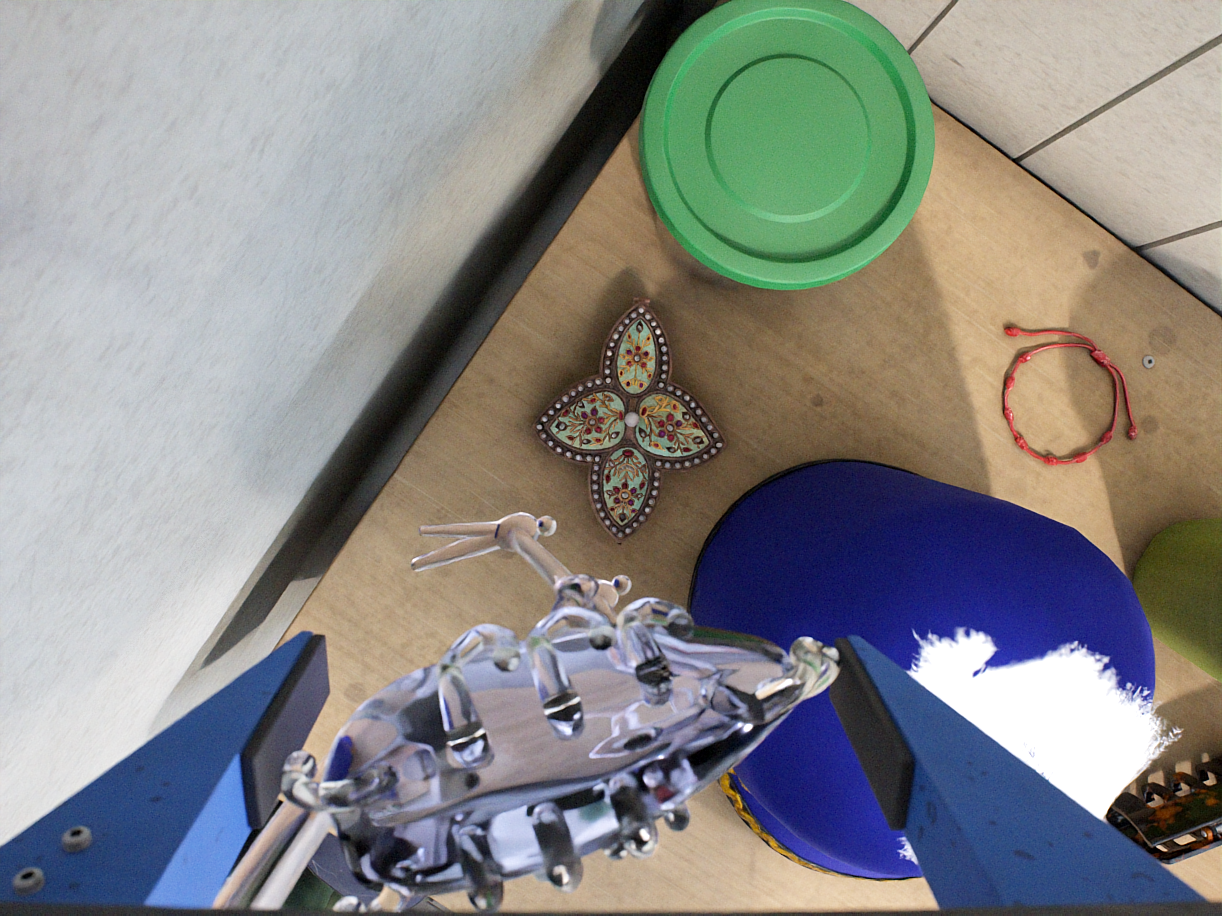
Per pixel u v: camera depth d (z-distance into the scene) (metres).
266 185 0.212
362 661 0.470
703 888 0.480
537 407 0.470
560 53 0.390
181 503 0.302
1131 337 0.480
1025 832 0.098
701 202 0.361
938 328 0.476
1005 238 0.476
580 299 0.469
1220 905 0.059
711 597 0.424
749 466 0.475
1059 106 0.416
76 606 0.278
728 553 0.434
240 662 0.613
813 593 0.353
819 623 0.346
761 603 0.367
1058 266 0.477
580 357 0.470
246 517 0.395
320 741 0.471
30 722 0.297
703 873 0.480
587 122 0.528
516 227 0.531
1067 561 0.337
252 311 0.266
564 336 0.469
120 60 0.149
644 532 0.474
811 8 0.357
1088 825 0.099
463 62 0.289
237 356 0.275
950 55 0.433
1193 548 0.435
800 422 0.475
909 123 0.362
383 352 0.424
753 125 0.359
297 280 0.279
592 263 0.468
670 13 0.540
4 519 0.198
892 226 0.361
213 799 0.102
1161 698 0.487
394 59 0.250
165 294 0.202
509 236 0.529
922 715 0.120
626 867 0.478
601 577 0.473
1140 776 0.487
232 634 0.519
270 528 0.432
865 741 0.126
